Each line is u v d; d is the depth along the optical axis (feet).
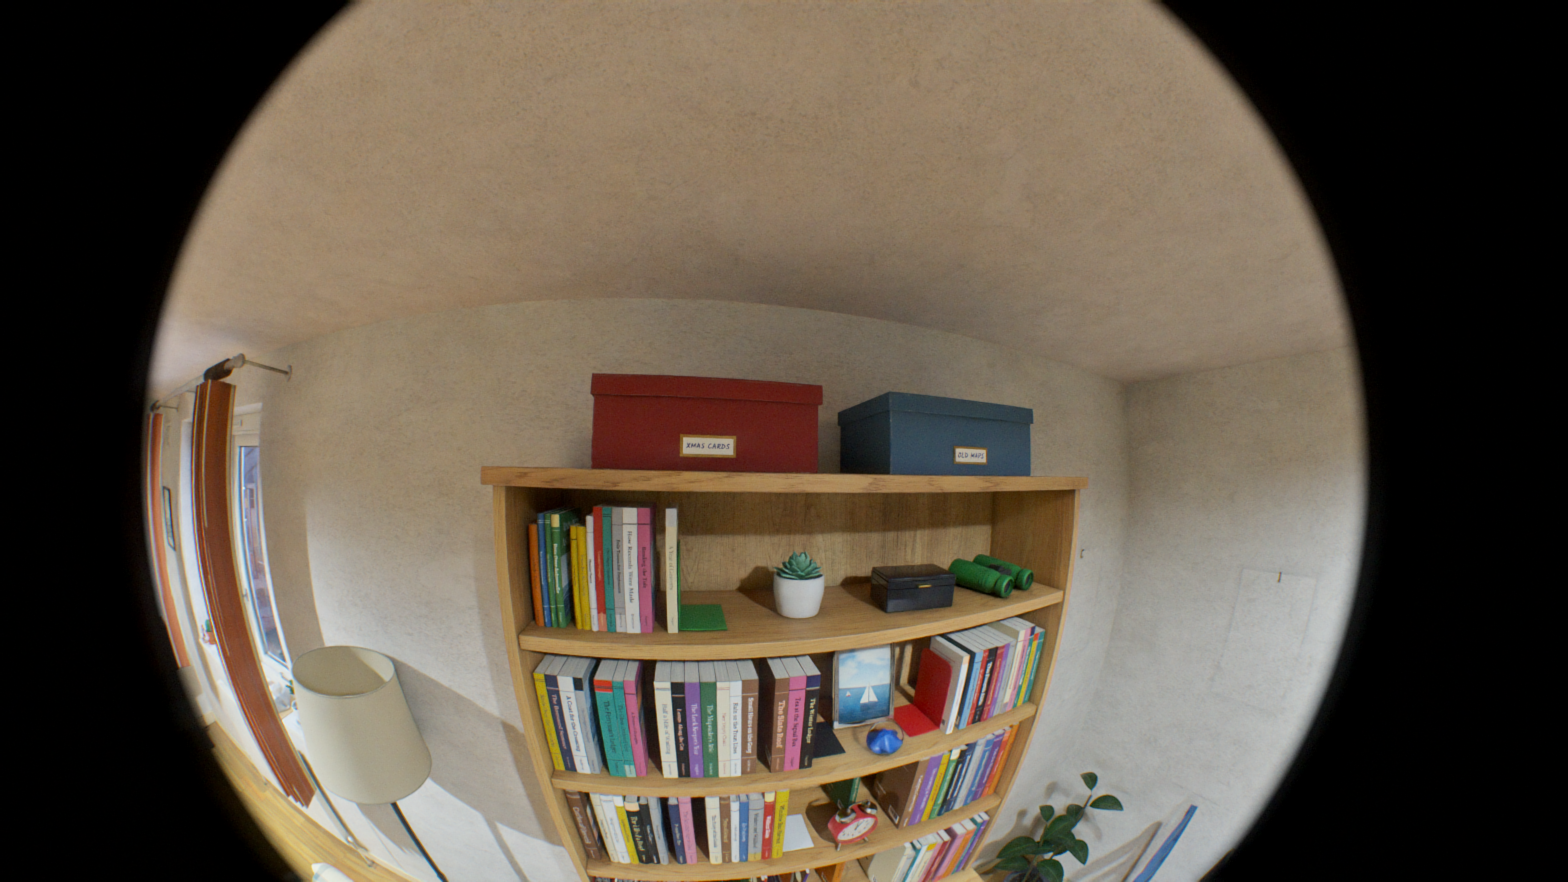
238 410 1.664
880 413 1.931
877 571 2.169
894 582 1.986
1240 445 1.730
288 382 1.804
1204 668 1.754
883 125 0.933
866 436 2.107
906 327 2.788
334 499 1.968
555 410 2.360
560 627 1.615
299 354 1.835
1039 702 1.956
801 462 1.745
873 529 2.612
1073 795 2.893
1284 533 1.053
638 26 0.539
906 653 2.659
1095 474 3.204
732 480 1.559
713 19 0.544
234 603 0.940
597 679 1.593
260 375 1.659
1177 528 2.584
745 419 1.690
